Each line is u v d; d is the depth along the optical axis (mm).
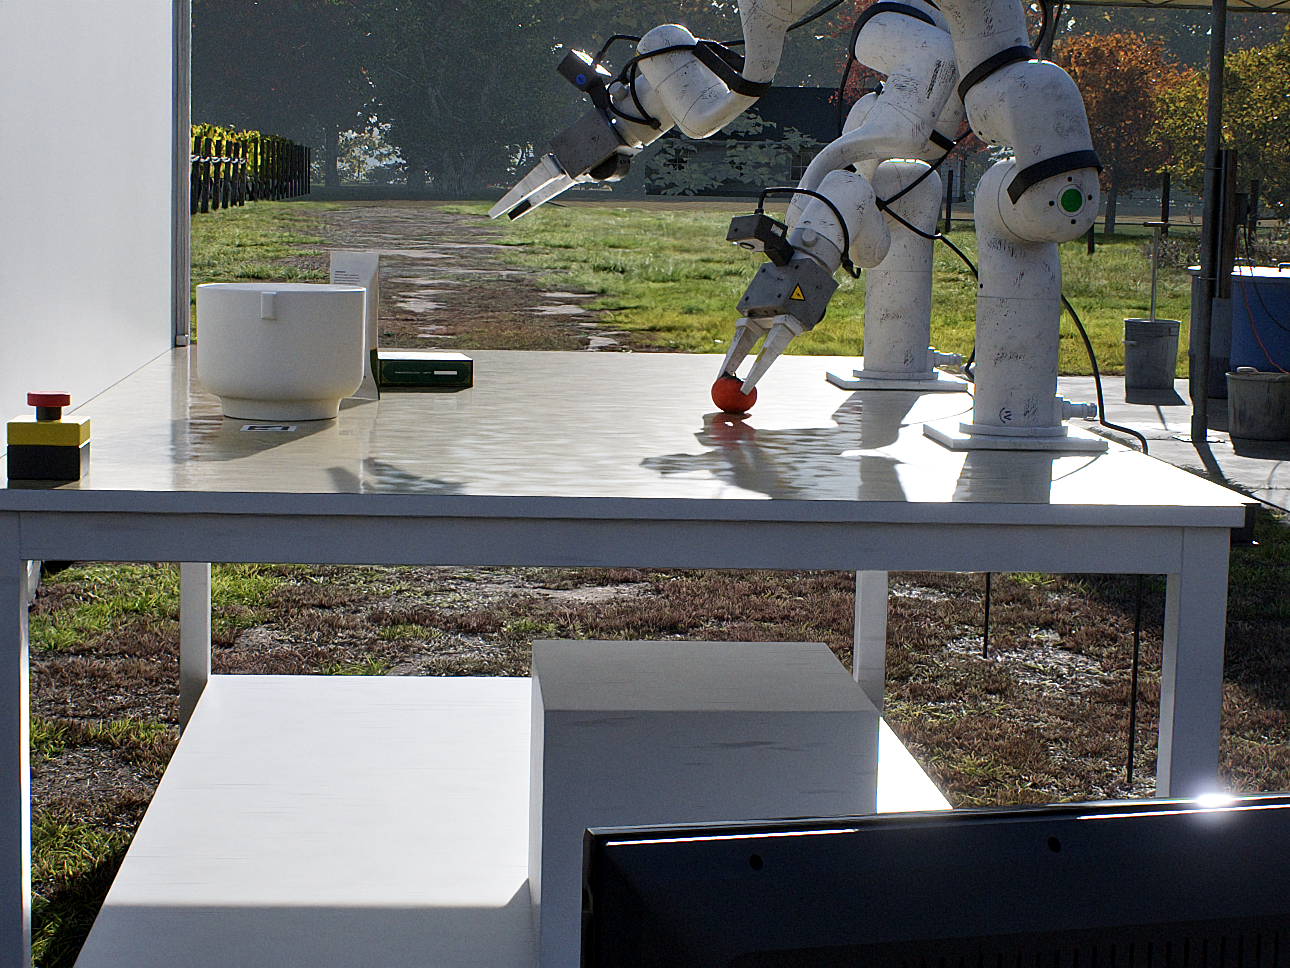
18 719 2314
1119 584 6821
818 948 1526
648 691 2725
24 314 2640
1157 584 6806
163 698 5118
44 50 2739
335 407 2987
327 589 6442
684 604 6332
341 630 5902
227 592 6300
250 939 2769
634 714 2629
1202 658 2393
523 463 2570
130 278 3516
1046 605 6494
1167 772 2414
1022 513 2352
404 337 16062
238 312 2897
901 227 3614
